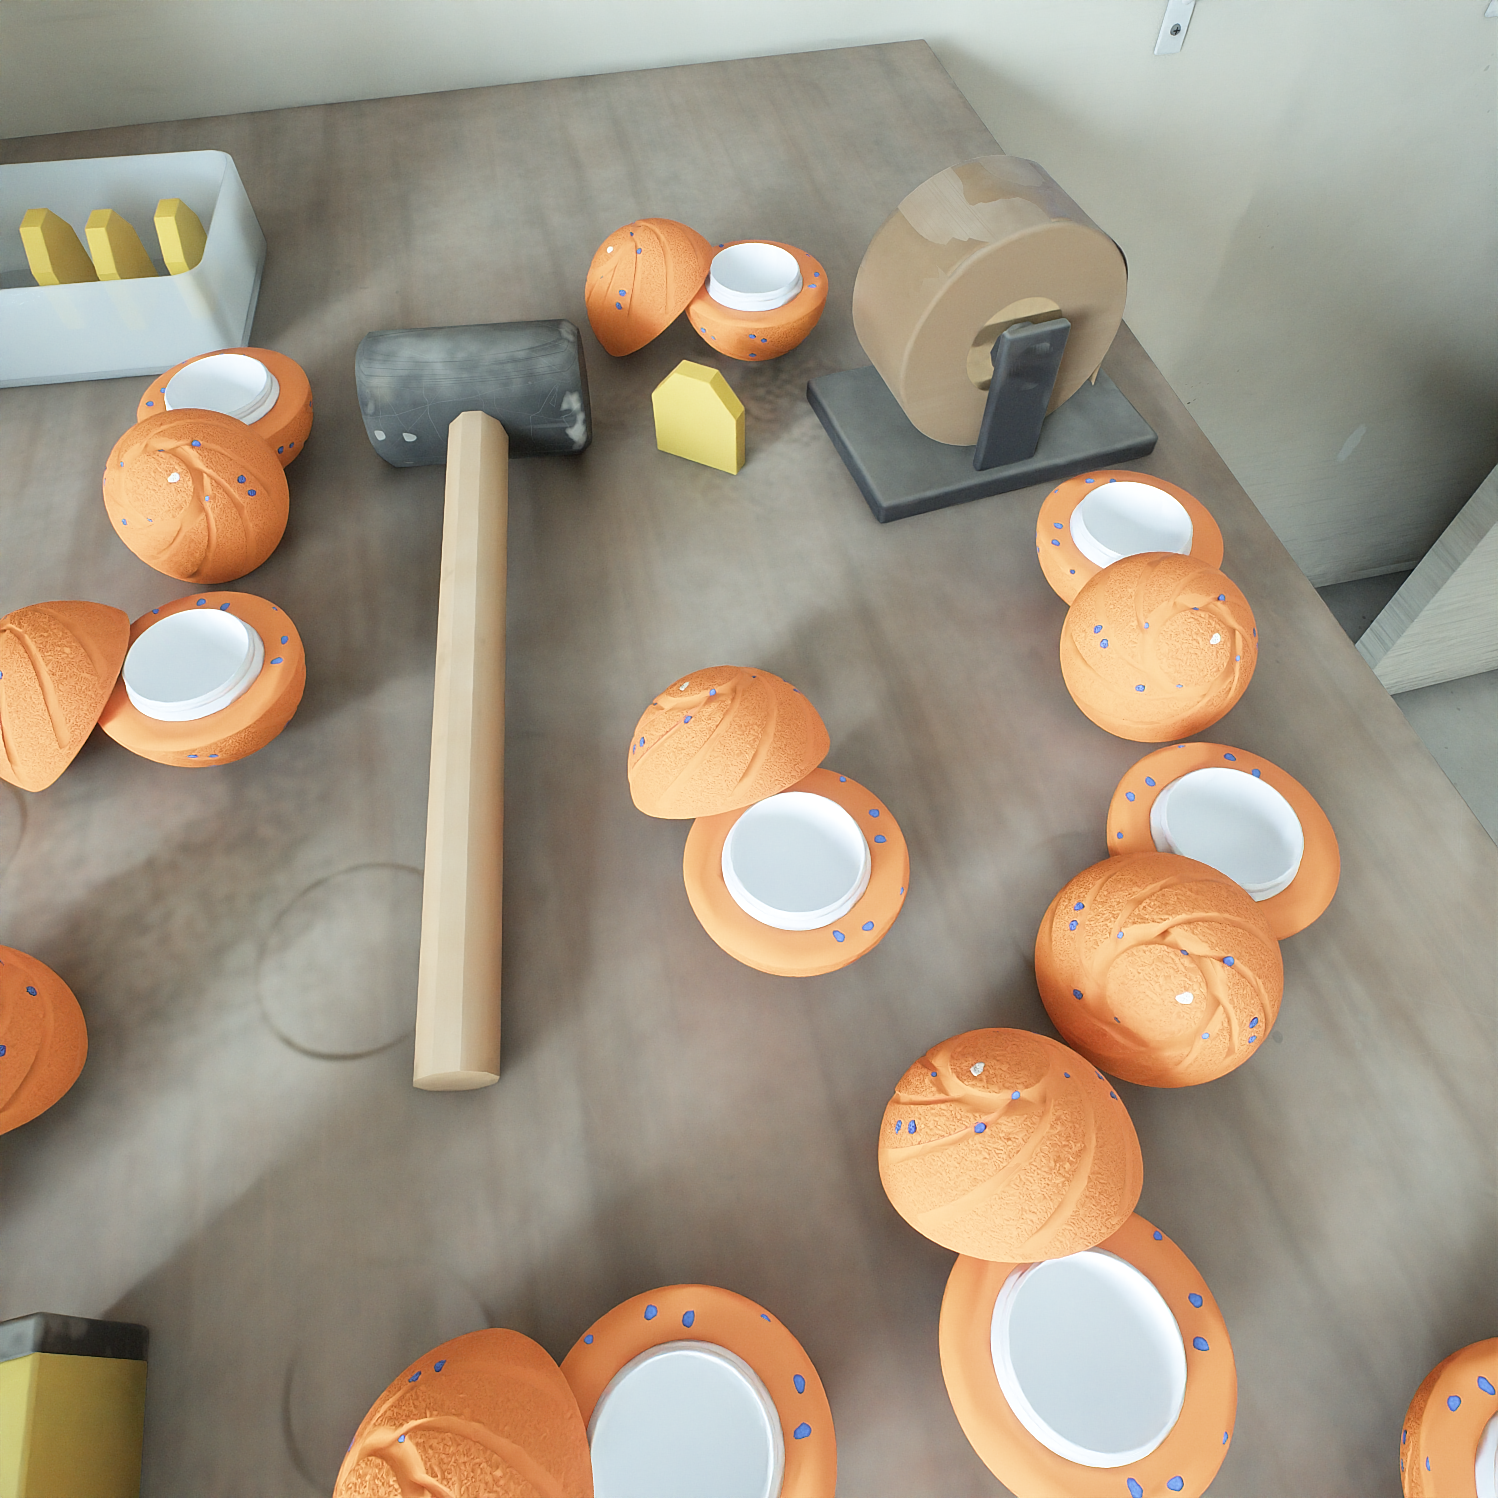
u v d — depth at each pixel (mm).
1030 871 347
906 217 390
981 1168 246
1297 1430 261
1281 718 382
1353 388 1111
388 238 553
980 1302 246
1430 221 949
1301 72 800
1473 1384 238
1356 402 1131
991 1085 256
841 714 383
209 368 436
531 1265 281
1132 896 286
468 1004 297
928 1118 259
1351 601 1414
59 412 475
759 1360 240
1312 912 302
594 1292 278
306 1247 284
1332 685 391
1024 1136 246
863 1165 296
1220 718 363
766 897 329
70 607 344
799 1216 288
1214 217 890
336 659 396
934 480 435
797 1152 298
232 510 390
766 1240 285
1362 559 1397
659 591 416
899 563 425
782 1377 238
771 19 682
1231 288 959
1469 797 1243
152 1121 302
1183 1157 297
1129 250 898
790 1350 241
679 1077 309
